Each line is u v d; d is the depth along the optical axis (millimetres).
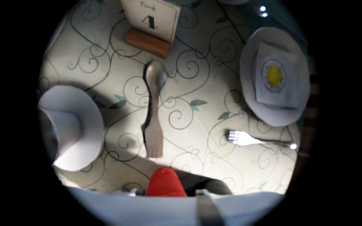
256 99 231
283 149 263
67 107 191
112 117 210
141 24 174
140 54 218
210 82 237
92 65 205
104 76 208
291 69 258
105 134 208
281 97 252
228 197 97
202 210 59
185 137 229
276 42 248
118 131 211
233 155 243
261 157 253
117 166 210
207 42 236
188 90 230
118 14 212
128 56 215
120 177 210
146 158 218
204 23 236
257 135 252
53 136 176
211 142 236
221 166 239
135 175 215
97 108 187
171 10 125
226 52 242
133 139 215
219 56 240
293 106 250
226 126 241
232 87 243
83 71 203
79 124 186
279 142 250
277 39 246
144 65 219
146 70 213
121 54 213
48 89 192
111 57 210
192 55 232
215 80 238
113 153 209
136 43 195
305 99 253
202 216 50
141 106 217
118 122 211
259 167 253
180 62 228
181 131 228
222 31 241
